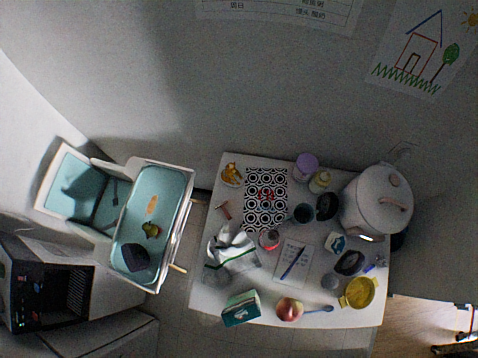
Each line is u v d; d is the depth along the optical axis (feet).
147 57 1.242
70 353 1.072
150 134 2.441
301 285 1.787
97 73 1.383
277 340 3.345
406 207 1.322
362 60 1.009
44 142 1.920
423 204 2.860
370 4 0.655
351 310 1.658
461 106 0.954
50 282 1.532
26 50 0.867
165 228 1.980
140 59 1.258
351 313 1.643
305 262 1.882
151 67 1.343
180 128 2.202
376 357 2.911
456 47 0.601
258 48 1.115
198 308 1.711
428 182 2.214
